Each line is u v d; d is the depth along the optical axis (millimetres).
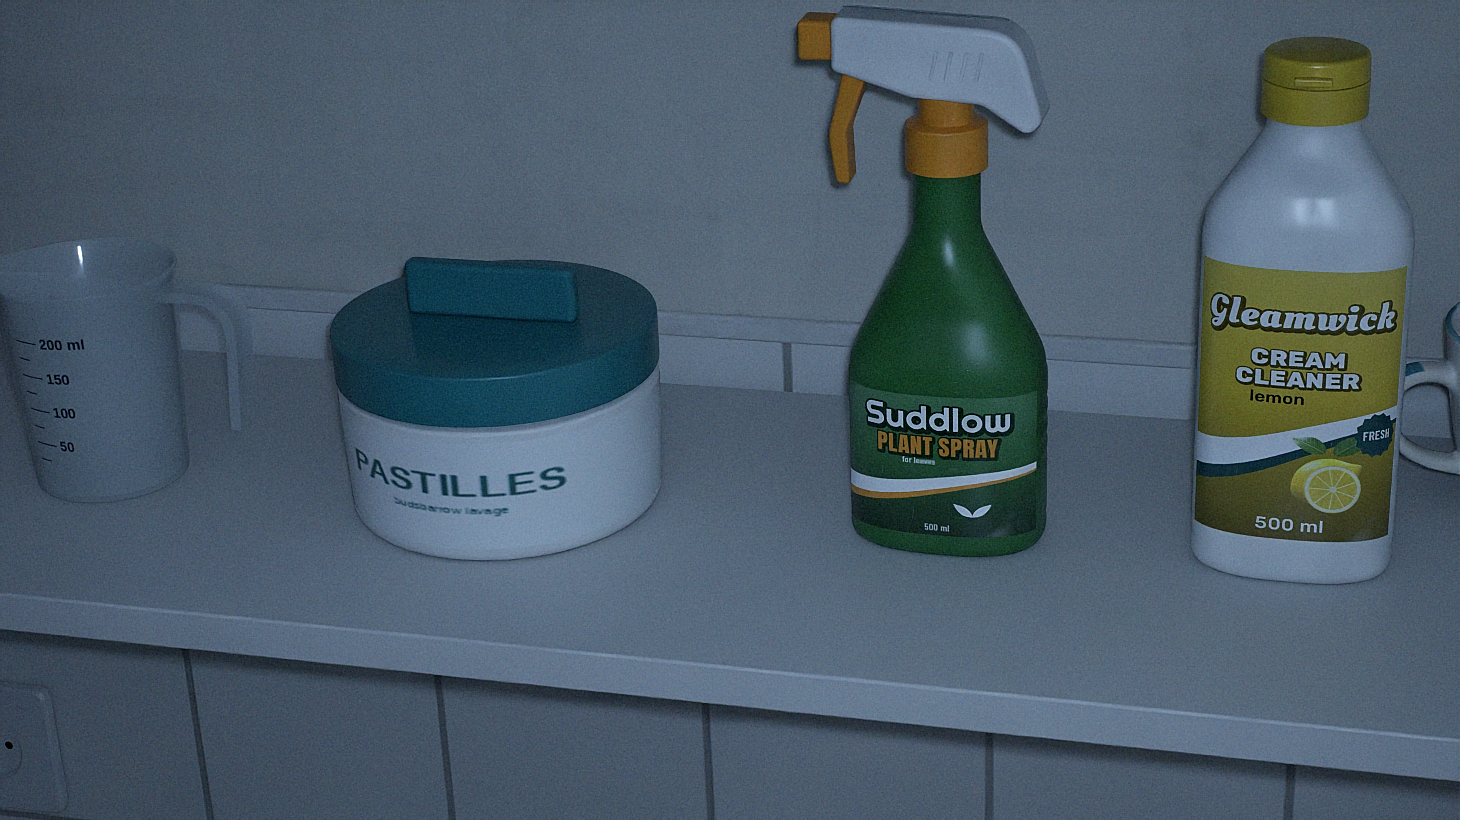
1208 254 963
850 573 1025
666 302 1220
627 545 1057
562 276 1051
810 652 965
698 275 1210
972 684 938
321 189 1247
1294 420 970
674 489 1106
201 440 1178
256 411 1207
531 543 1043
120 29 1241
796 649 968
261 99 1236
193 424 1196
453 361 1026
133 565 1059
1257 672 937
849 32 967
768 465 1126
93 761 1430
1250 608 983
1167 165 1125
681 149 1186
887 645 968
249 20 1220
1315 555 991
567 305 1056
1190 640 962
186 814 1427
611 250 1217
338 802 1393
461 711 1345
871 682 944
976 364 997
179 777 1417
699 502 1093
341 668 1356
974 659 955
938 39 958
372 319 1074
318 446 1166
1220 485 993
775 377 1217
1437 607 978
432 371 1017
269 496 1117
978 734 1264
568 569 1039
